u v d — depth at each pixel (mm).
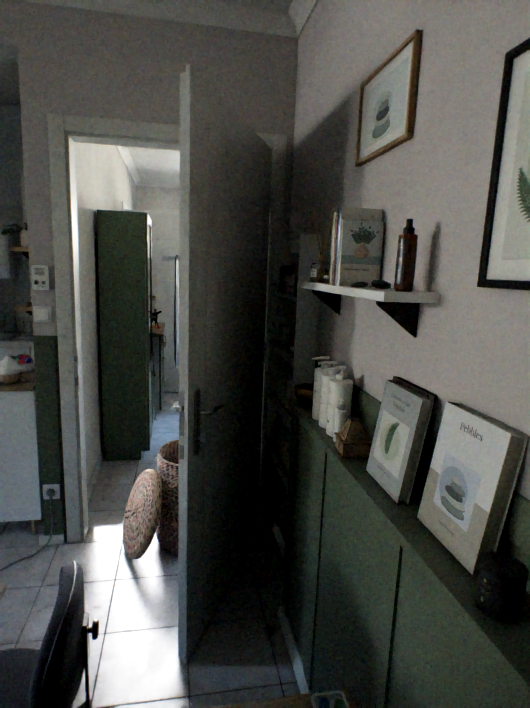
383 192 1293
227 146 1680
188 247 1440
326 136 1785
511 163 784
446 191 992
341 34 1625
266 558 2383
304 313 1838
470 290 910
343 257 1269
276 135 2255
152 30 2084
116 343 3334
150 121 2153
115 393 3401
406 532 923
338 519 1323
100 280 3232
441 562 831
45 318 2218
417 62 1098
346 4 1578
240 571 2273
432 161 1046
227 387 1911
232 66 2172
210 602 1933
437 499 914
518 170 768
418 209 1106
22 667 1102
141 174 6046
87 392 2973
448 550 868
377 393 1330
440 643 813
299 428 1742
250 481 2397
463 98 934
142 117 2144
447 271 988
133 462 3479
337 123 1664
